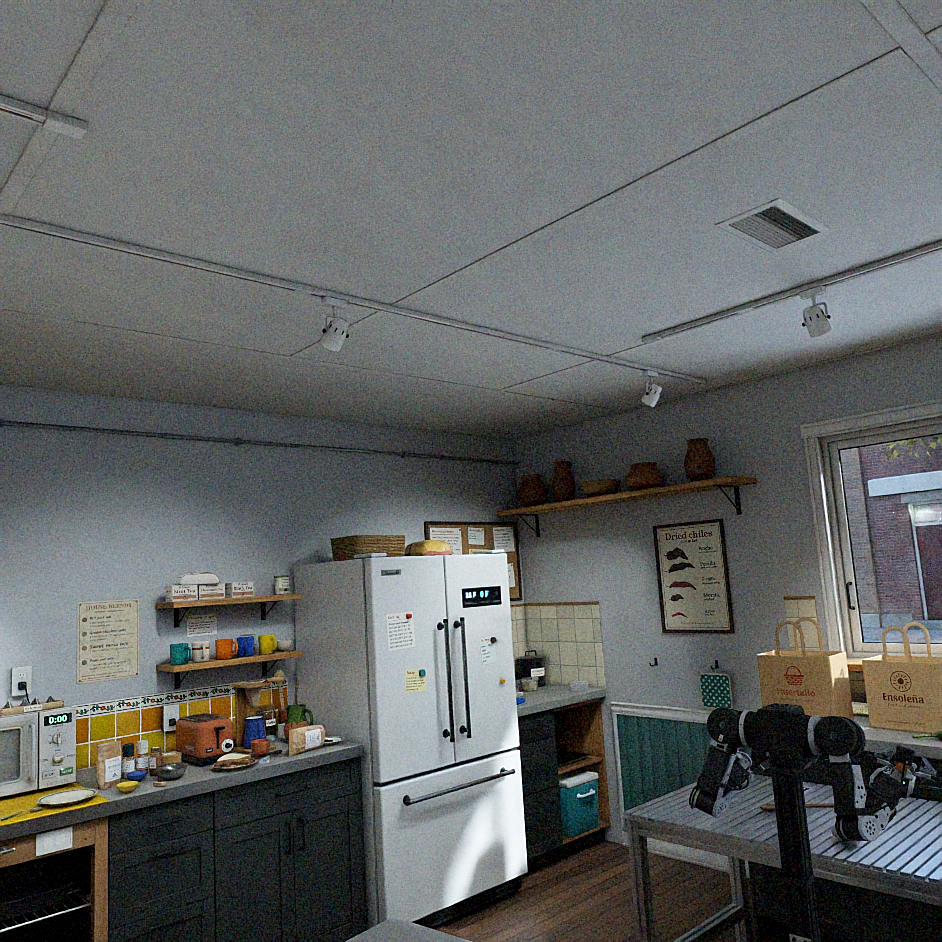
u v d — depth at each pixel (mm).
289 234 2155
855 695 3727
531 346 3346
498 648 4146
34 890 2971
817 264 2613
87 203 1921
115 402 3738
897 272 2733
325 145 1733
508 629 4215
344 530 4503
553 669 5167
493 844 3936
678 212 2167
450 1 1325
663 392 4377
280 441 4305
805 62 1546
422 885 3618
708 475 4207
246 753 3520
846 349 3707
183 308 2658
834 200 2152
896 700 3215
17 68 1425
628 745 4694
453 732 3790
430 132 1708
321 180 1880
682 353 3601
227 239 2162
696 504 4435
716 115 1710
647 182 1979
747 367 3933
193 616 3844
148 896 2915
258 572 4109
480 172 1889
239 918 3129
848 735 2001
